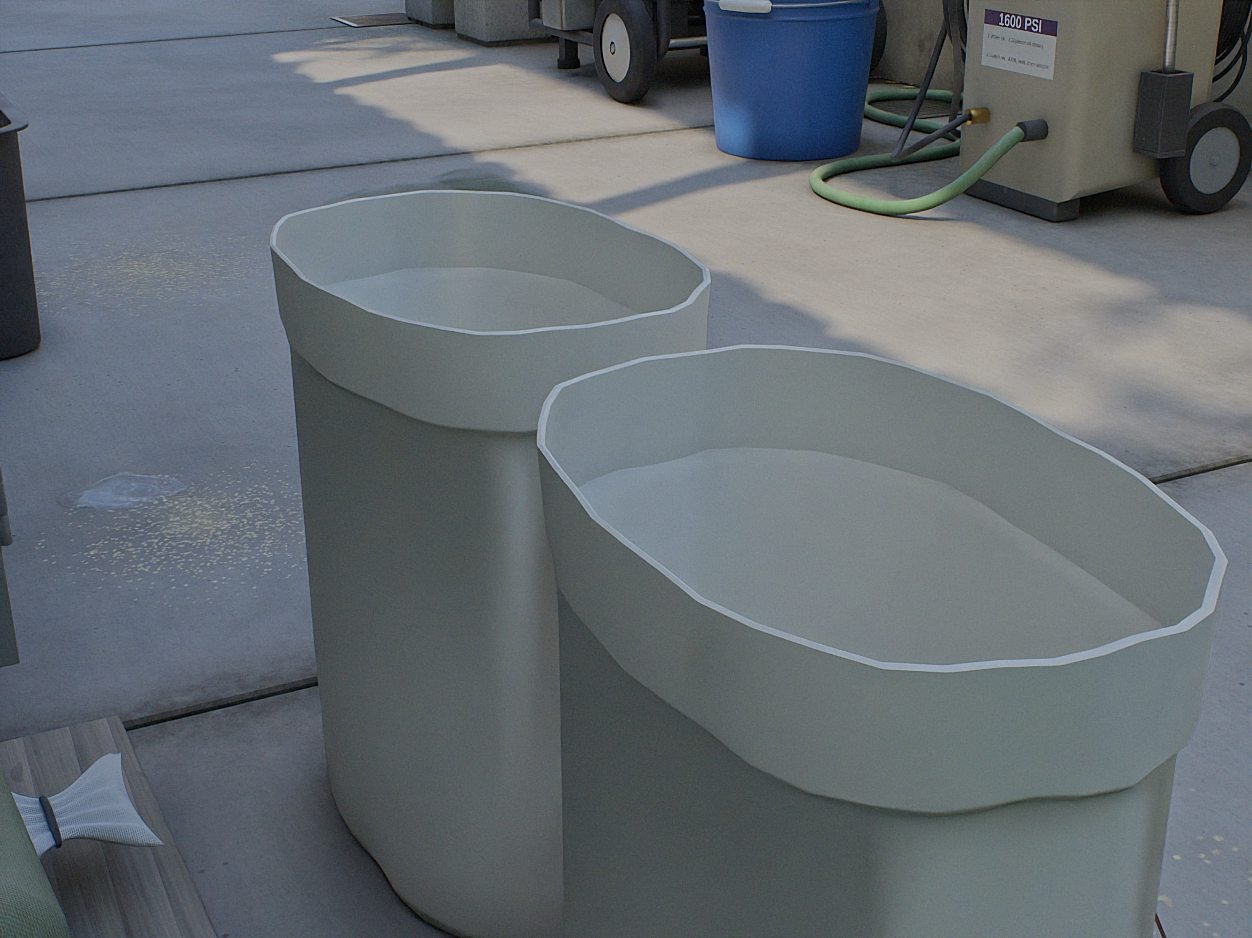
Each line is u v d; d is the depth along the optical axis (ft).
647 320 2.441
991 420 2.116
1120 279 6.590
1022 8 7.344
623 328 2.422
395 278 3.206
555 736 2.650
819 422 2.317
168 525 4.505
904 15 10.698
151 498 4.677
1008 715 1.491
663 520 2.309
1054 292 6.434
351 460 2.677
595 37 10.368
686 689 1.667
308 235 3.064
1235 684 3.661
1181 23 7.254
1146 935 1.735
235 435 5.121
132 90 10.901
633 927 1.912
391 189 8.179
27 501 4.667
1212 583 1.613
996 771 1.515
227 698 3.656
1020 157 7.533
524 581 2.535
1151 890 1.712
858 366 2.269
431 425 2.472
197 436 5.116
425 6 13.421
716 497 2.351
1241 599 4.036
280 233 2.969
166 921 2.685
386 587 2.695
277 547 4.369
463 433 2.460
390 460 2.586
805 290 6.495
